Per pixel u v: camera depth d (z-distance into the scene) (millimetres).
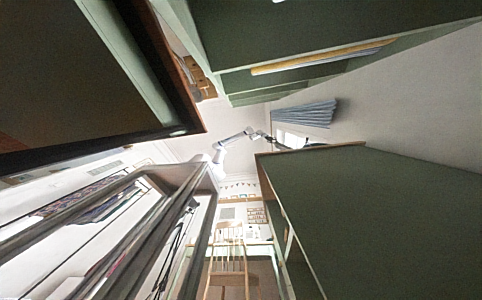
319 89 771
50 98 214
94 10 161
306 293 425
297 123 1074
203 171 413
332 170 379
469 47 273
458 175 278
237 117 2323
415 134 391
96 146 109
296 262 513
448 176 280
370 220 211
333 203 257
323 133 831
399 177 302
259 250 1198
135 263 145
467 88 287
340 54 377
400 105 410
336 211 238
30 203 972
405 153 426
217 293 1212
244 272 798
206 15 232
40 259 958
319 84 760
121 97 212
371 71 470
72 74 189
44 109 227
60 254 1055
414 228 188
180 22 132
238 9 227
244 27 243
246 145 2776
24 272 885
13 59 177
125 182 387
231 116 2311
